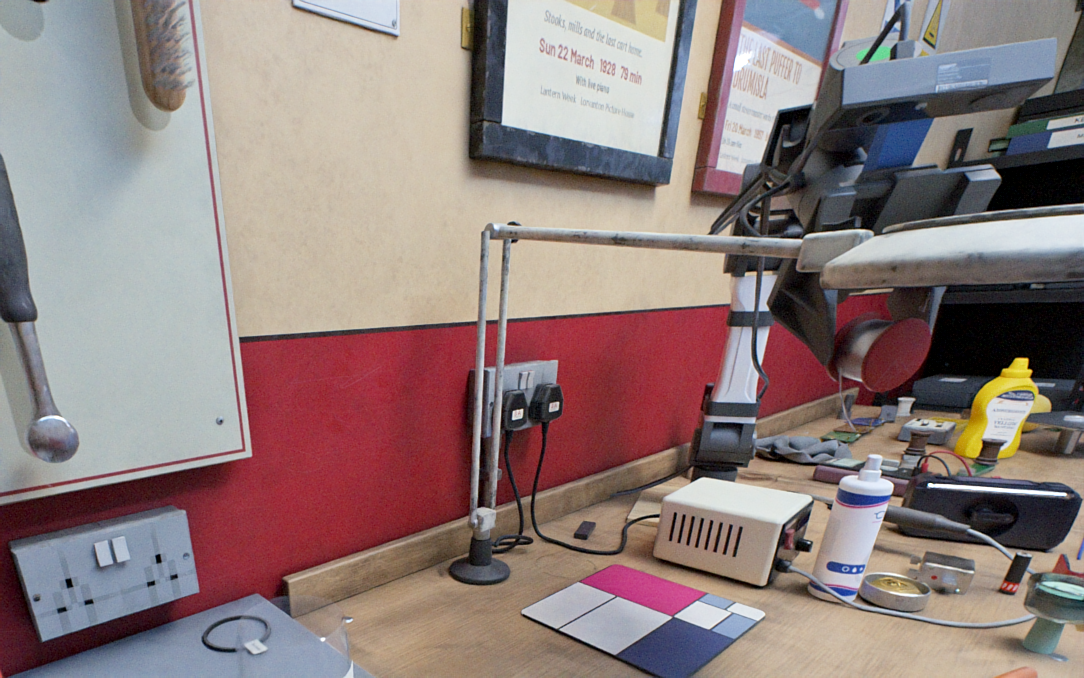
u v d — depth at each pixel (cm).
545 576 77.2
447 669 58.5
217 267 50.6
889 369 45.1
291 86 52.7
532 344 83.1
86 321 45.7
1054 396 172.8
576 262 83.6
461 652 61.2
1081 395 162.1
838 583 67.2
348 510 71.6
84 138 42.2
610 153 77.9
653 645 60.6
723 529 72.4
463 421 79.2
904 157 43.8
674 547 77.5
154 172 45.5
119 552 51.8
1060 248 28.4
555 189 76.7
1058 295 160.8
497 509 87.0
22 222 41.5
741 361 83.1
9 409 44.3
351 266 61.8
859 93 40.3
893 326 43.3
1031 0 172.3
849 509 64.4
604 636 62.5
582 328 89.0
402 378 70.5
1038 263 28.9
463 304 73.0
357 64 55.8
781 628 63.4
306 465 65.9
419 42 59.0
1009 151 162.1
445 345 73.2
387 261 64.3
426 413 74.6
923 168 43.3
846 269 36.1
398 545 76.0
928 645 59.5
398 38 57.5
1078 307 198.0
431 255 67.7
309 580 68.6
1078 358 200.9
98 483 49.9
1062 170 187.2
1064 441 121.0
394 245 64.3
